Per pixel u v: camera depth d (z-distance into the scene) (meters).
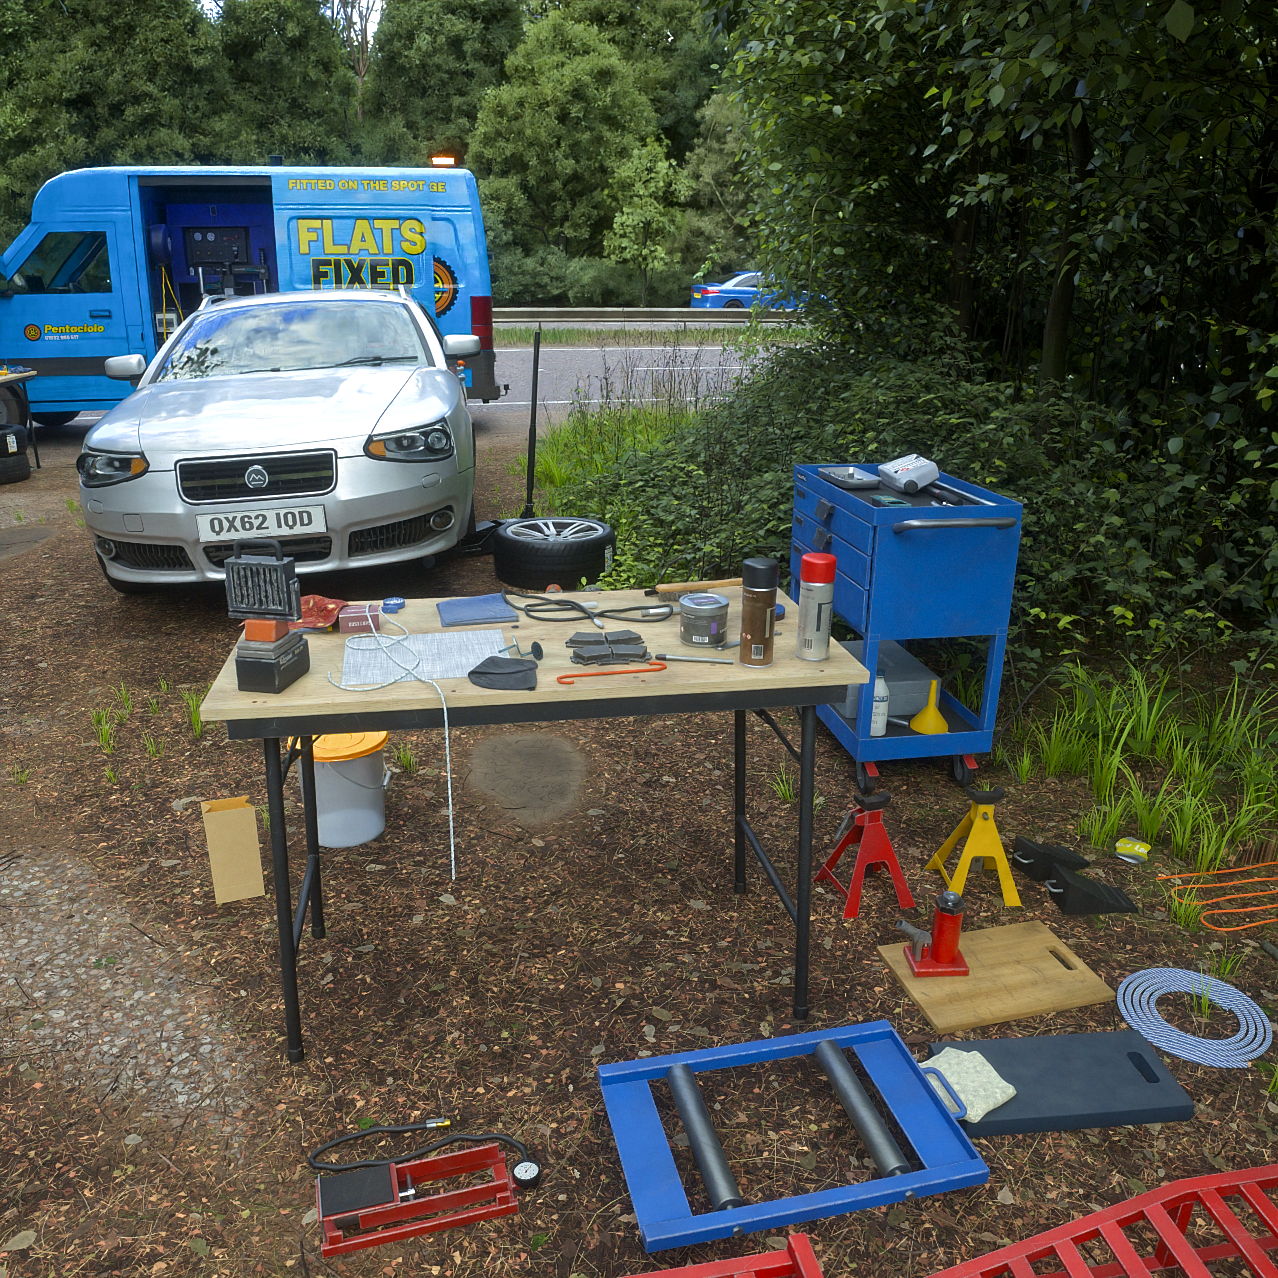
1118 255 5.139
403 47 35.949
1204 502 4.597
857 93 5.141
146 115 32.145
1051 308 4.819
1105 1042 2.086
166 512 4.231
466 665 1.932
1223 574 3.651
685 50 36.561
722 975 2.358
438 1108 1.958
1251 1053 2.086
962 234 5.739
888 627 2.989
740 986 2.322
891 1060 1.984
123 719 3.661
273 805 1.880
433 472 4.545
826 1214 1.641
